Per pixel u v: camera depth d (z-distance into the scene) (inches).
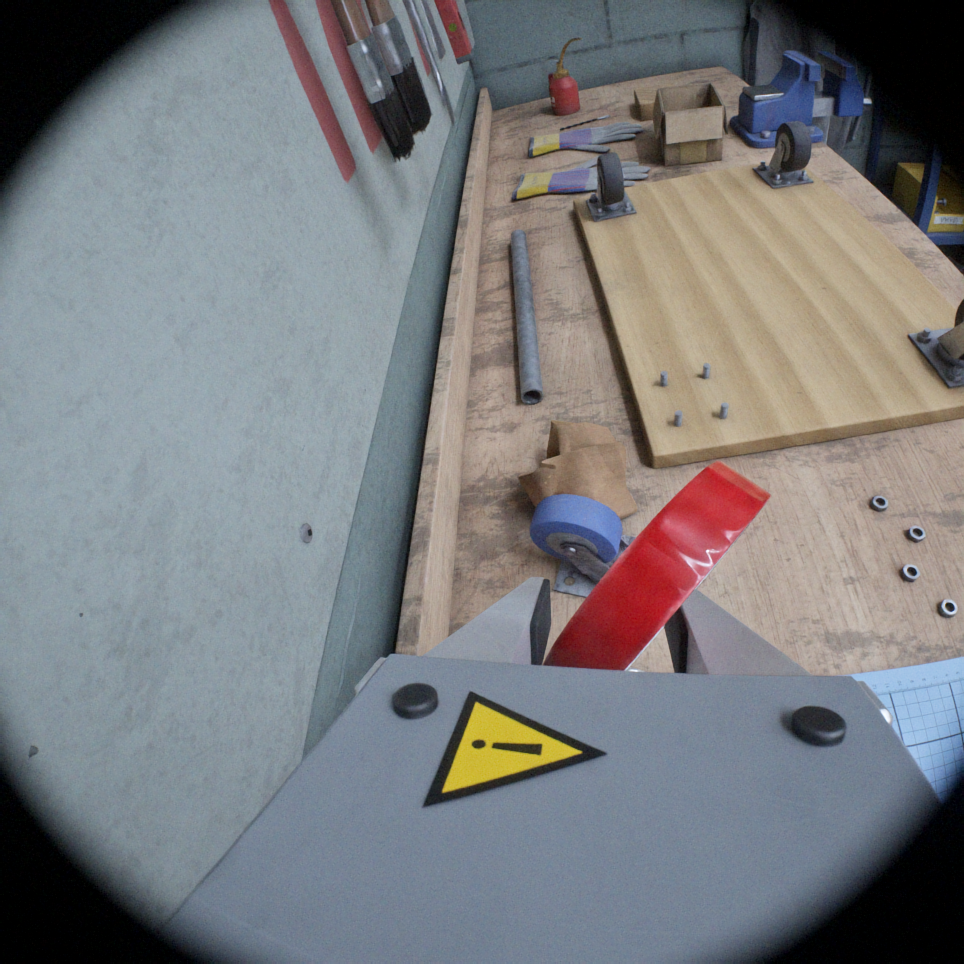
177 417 6.73
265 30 9.41
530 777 1.99
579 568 16.76
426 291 24.39
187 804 5.86
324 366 11.00
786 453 18.38
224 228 8.03
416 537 17.06
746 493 5.32
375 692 2.70
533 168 40.32
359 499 14.87
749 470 18.37
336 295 11.93
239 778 6.87
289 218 10.11
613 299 25.14
